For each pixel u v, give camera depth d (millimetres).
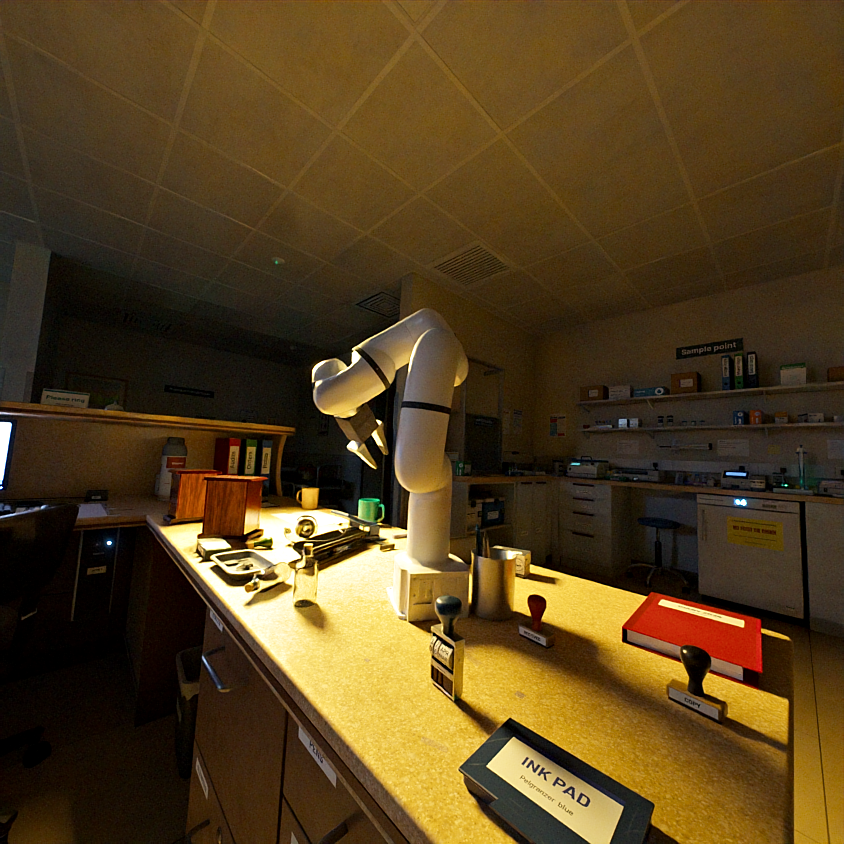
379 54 1473
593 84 1551
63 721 1322
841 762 1299
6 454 1390
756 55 1415
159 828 969
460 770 287
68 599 1649
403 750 321
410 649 489
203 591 709
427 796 279
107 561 1307
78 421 1670
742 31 1340
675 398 3388
